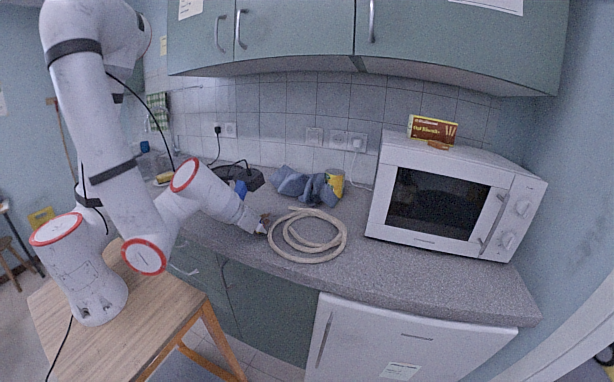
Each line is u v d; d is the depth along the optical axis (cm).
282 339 70.8
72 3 11.5
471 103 62.5
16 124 85.2
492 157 47.2
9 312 63.1
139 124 144.1
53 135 120.7
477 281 38.5
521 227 36.2
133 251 25.7
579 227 29.1
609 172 21.0
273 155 106.4
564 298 28.3
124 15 20.3
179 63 68.7
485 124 62.9
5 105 72.6
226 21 55.3
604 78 19.7
